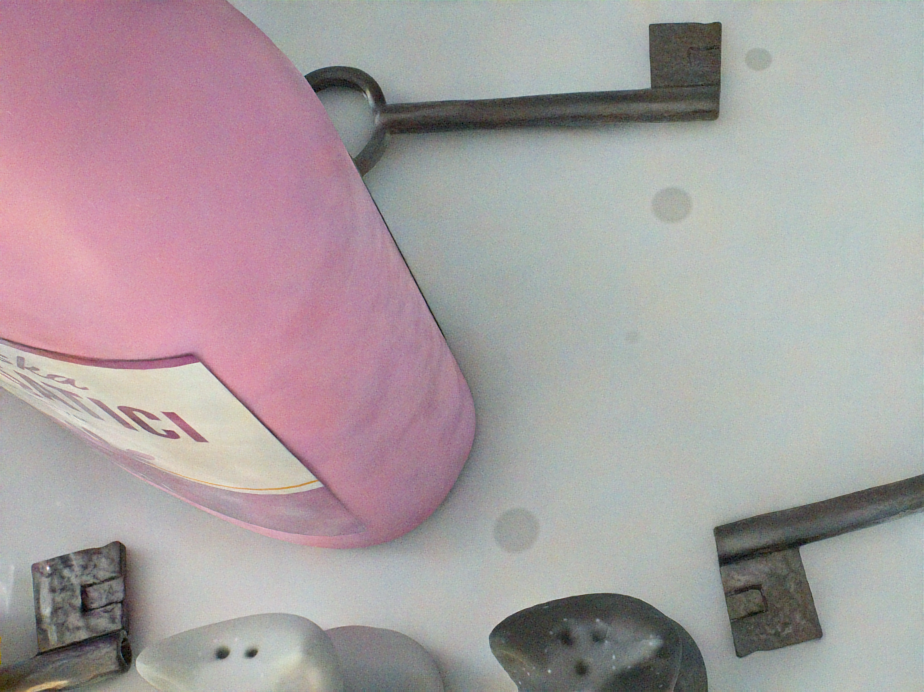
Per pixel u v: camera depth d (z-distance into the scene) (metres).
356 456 0.317
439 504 0.381
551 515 0.387
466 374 0.404
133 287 0.225
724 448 0.396
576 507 0.388
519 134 0.438
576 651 0.267
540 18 0.457
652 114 0.432
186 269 0.227
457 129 0.432
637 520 0.387
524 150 0.436
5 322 0.234
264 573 0.379
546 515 0.387
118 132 0.214
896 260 0.422
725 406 0.401
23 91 0.204
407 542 0.384
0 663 0.349
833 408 0.402
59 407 0.296
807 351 0.409
